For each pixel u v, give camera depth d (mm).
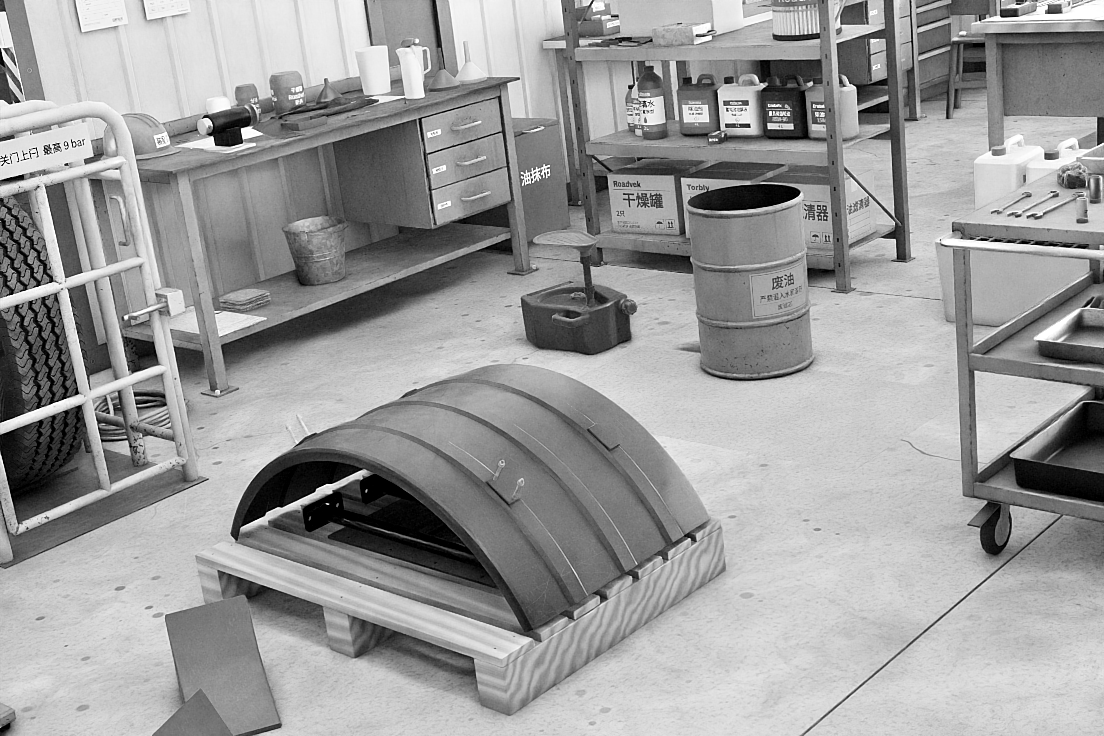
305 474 4254
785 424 4858
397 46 7275
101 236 6030
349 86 6931
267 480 3959
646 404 5178
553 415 3879
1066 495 3753
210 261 6642
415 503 4226
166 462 4860
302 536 4166
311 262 6397
